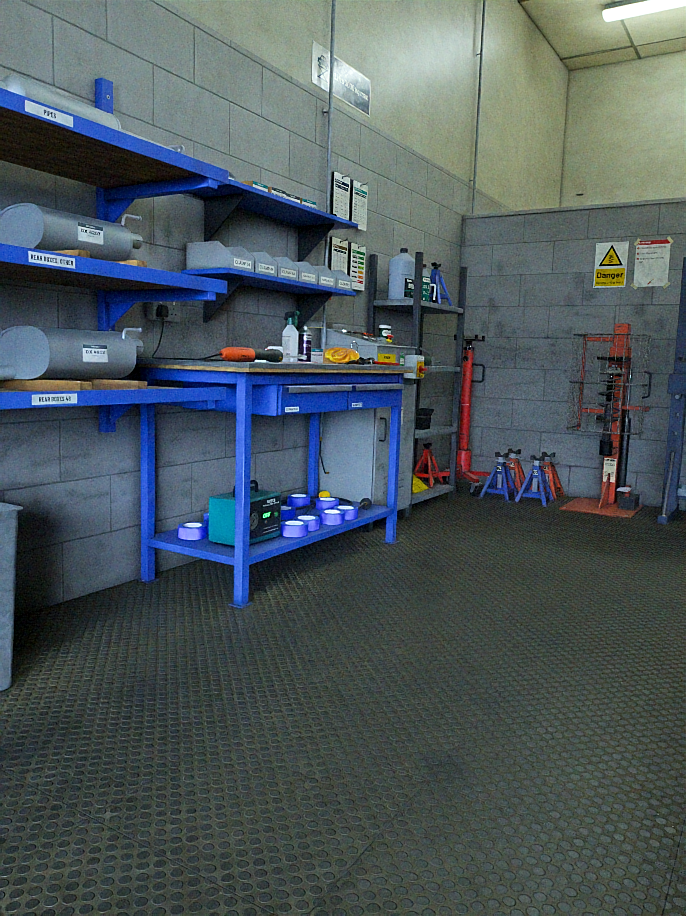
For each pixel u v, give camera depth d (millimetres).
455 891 1267
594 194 7312
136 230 2789
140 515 2947
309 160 3703
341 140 3936
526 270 5208
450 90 5034
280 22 3402
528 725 1861
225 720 1836
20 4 2302
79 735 1741
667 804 1541
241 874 1291
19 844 1350
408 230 4701
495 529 4074
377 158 4279
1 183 2305
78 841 1364
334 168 3904
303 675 2112
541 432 5260
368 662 2218
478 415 5502
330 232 3930
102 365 2200
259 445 3575
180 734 1761
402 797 1535
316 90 3697
